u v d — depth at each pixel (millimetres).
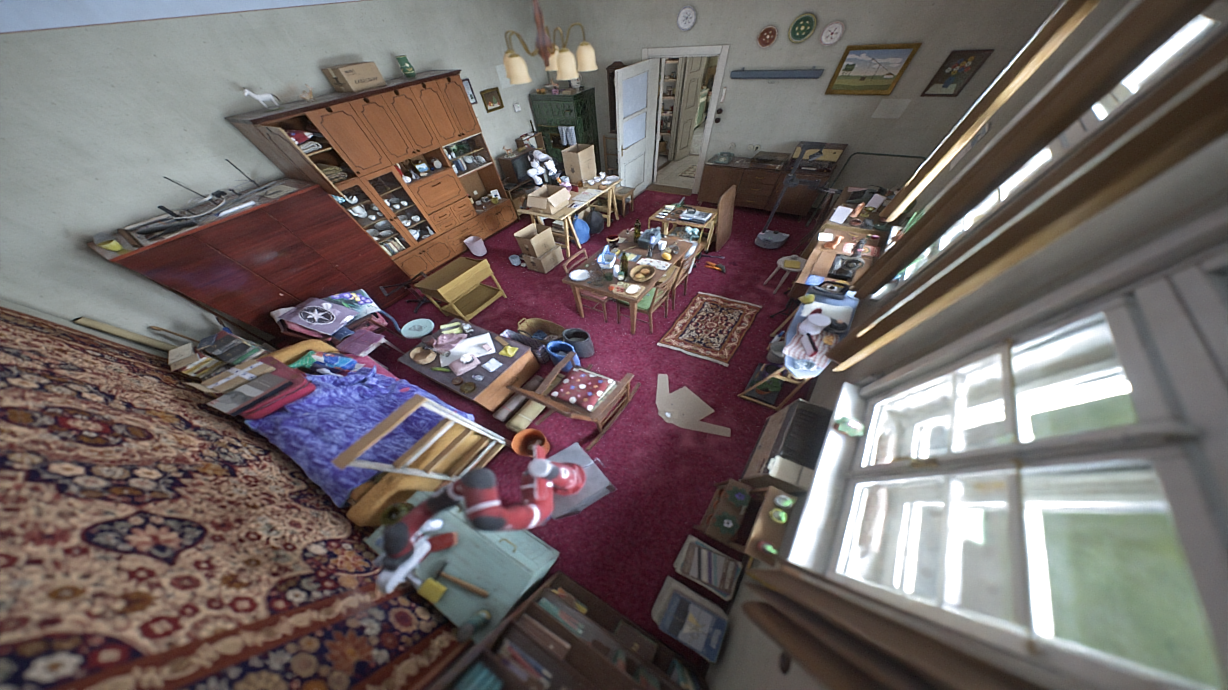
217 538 1181
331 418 2200
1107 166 776
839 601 845
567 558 2068
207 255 2519
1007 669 480
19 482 980
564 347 2973
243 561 1143
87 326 2541
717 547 2042
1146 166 724
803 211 4359
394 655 1098
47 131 2069
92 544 917
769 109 3917
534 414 2689
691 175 5953
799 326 2153
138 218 2518
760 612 1036
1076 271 985
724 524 1687
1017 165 1337
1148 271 814
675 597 1679
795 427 1870
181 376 2565
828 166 3865
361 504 1711
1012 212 973
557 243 4329
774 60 3528
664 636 1784
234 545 1194
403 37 3251
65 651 672
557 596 1616
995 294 1265
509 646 1101
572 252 4518
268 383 2189
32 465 1065
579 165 4118
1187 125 676
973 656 533
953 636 536
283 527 1429
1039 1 2535
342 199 3183
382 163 3297
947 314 1491
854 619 694
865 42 3122
